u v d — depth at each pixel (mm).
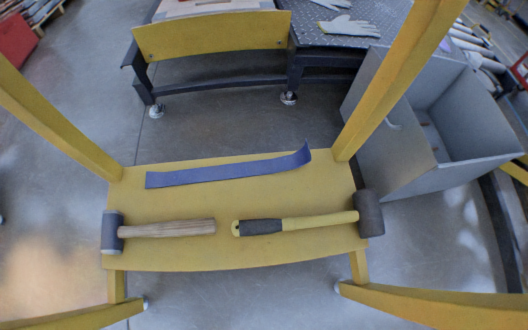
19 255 486
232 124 721
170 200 437
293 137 702
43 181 617
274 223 393
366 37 559
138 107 760
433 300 179
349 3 667
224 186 453
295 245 402
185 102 766
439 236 552
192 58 885
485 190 596
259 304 488
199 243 401
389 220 582
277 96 780
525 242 506
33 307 417
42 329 159
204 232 388
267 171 463
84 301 456
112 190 443
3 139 711
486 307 108
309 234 411
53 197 592
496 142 425
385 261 529
